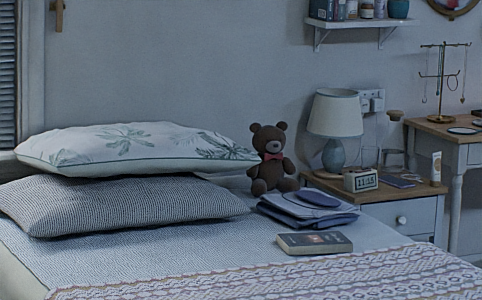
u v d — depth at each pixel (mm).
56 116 4086
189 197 3788
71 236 3691
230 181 4382
